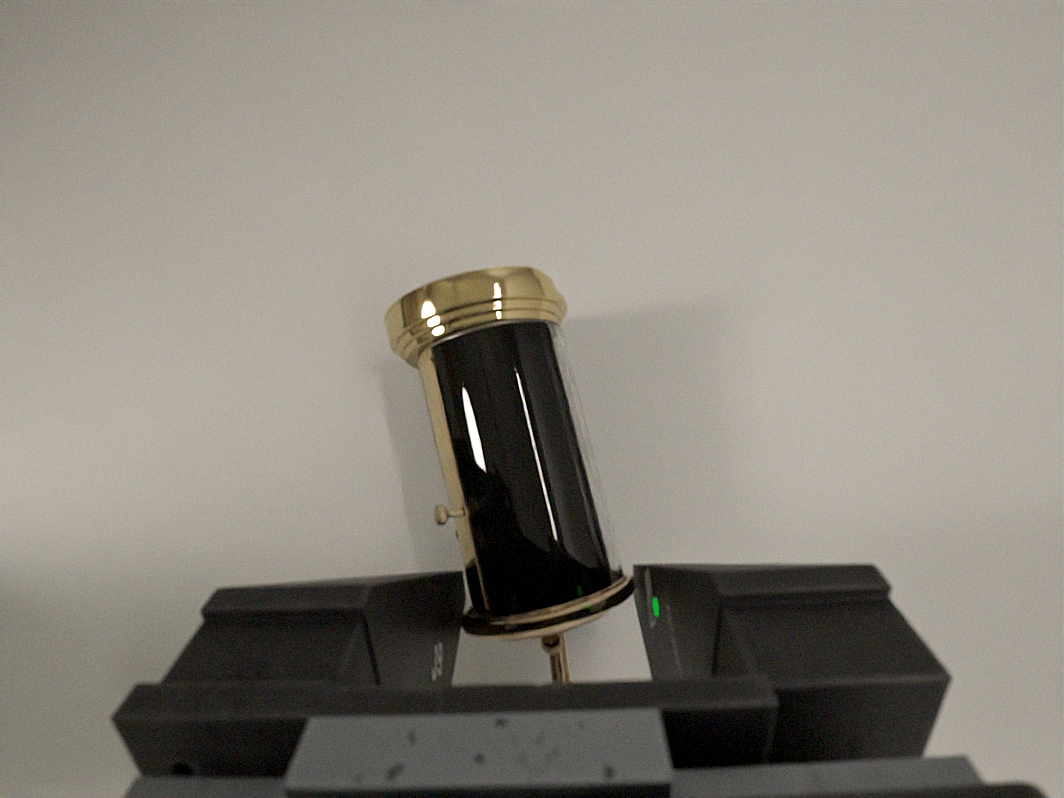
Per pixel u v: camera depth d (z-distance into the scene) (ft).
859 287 0.730
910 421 0.694
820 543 0.656
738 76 0.794
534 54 0.787
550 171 0.747
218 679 0.238
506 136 0.756
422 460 0.657
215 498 0.638
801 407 0.691
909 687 0.222
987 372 0.712
